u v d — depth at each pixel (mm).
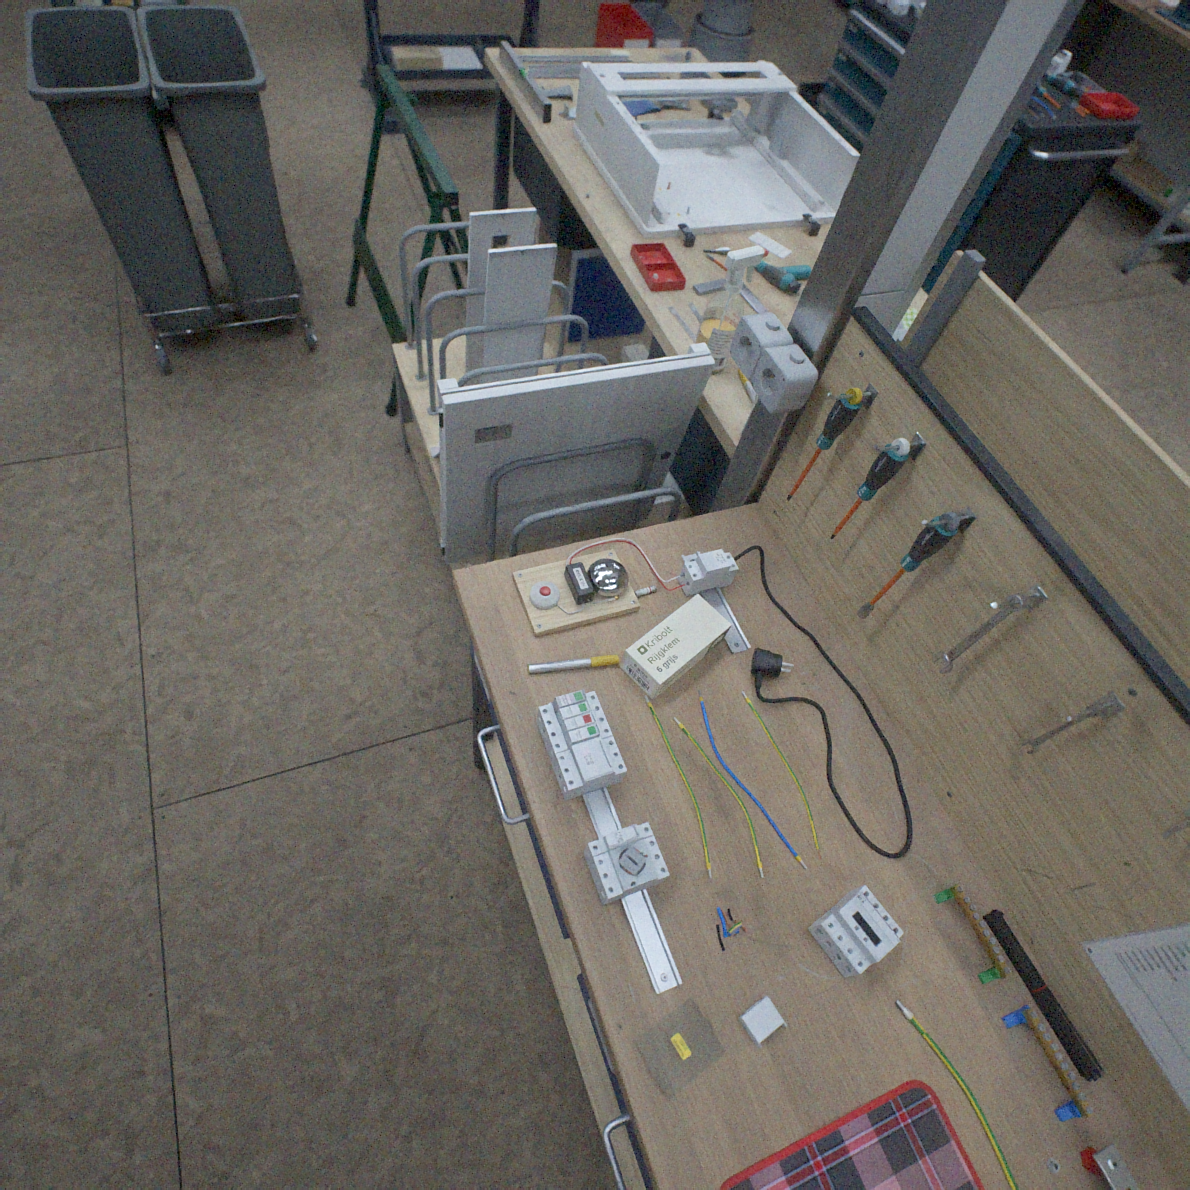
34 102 3269
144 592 2019
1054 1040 928
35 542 2056
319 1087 1473
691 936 938
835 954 928
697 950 930
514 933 1680
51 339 2489
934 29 772
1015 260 2955
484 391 1245
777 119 2063
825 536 1200
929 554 939
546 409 1324
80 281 2667
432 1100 1487
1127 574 830
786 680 1166
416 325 1881
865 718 1148
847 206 950
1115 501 823
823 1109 853
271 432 2396
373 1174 1410
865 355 1016
